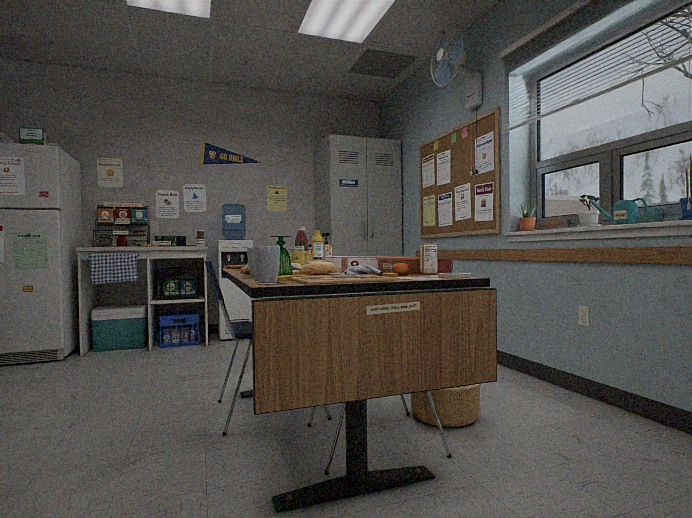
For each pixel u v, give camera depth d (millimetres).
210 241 4385
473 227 3319
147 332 3961
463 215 3440
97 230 3918
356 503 1400
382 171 4387
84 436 1945
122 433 1972
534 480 1524
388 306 1218
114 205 4042
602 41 2219
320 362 1153
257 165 4534
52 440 1908
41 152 3231
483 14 3173
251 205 4519
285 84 4455
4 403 2396
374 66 4036
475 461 1667
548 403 2282
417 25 3322
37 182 3225
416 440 1859
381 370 1214
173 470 1629
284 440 1876
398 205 4453
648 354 2056
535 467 1615
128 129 4119
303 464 1662
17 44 3537
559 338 2563
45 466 1673
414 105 4204
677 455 1693
